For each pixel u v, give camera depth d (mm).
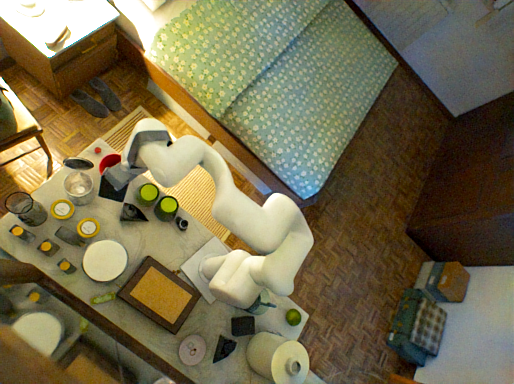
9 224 1012
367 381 2462
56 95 1853
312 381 1675
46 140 1897
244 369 1222
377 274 2771
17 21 1462
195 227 1275
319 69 2238
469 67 3321
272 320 1321
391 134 3322
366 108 2363
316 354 2328
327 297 2490
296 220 699
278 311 1343
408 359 2591
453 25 3128
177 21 1771
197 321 1190
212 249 1270
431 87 3692
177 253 1219
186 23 1801
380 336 2622
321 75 2232
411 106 3599
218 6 1938
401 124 3438
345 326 2497
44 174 1849
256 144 1953
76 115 2005
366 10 3358
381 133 3256
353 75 2384
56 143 1917
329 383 2317
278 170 2032
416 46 3457
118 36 1909
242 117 1872
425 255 3098
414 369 2604
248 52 1958
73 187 1060
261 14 2086
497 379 2119
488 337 2345
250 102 1903
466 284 2730
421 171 3390
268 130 1911
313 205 2650
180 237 1239
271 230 647
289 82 2082
